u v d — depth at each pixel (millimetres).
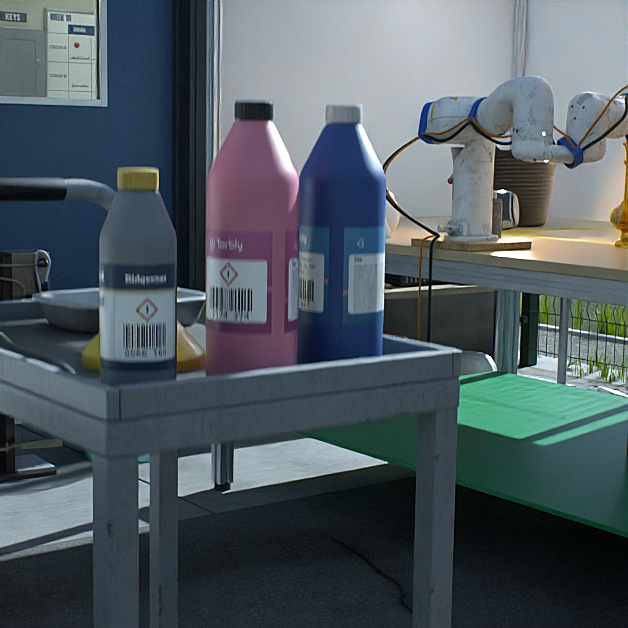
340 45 3934
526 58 4380
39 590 2933
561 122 4277
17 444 3877
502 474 3091
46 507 3592
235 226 1127
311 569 3108
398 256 3077
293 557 3196
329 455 4243
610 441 3456
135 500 1035
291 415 1118
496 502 3718
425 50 4147
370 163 1207
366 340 1221
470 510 3632
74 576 3031
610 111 2693
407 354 1200
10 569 3072
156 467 1672
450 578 1259
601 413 3817
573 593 2972
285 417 1114
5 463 3894
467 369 5417
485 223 2979
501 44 4352
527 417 3743
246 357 1140
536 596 2948
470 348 5947
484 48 4305
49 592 2921
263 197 1123
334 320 1210
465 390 4139
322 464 4123
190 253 4982
